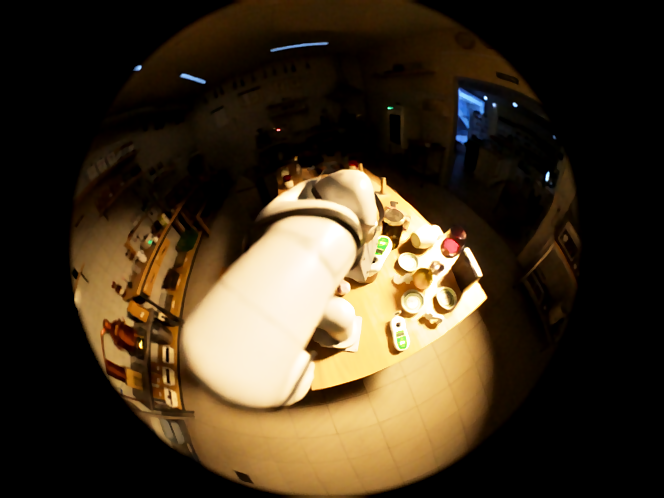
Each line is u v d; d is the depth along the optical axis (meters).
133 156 0.905
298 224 0.119
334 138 4.181
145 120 0.915
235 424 0.591
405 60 1.371
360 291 0.592
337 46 1.679
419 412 0.577
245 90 2.488
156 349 0.897
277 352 0.068
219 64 1.158
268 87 2.638
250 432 0.553
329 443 0.514
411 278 0.542
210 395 0.779
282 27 0.688
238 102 2.672
